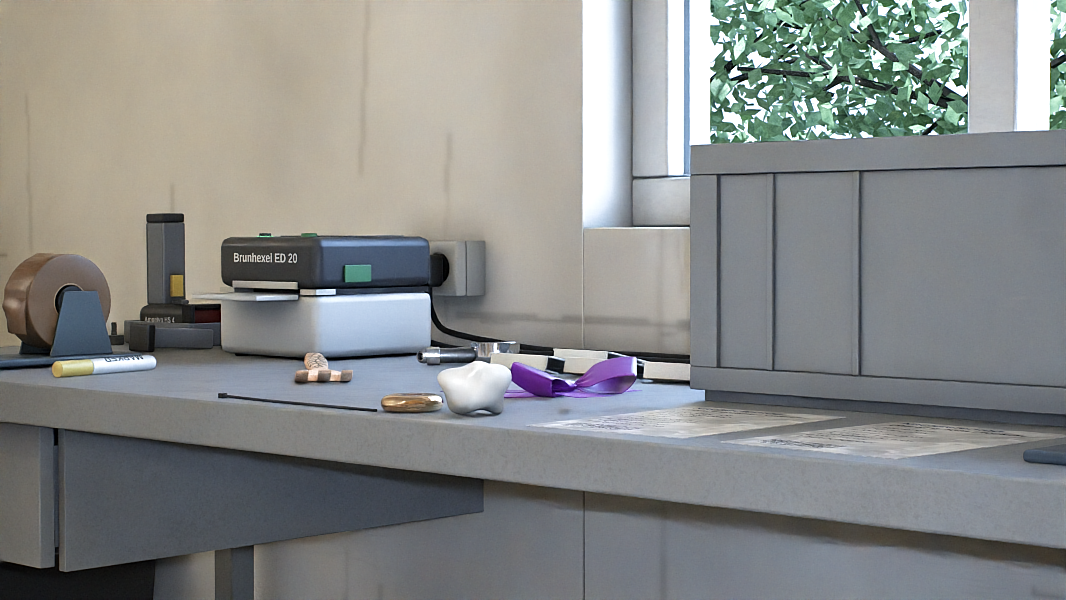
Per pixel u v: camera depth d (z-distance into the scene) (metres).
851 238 1.624
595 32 2.413
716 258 1.716
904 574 2.103
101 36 3.089
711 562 2.282
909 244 1.586
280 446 1.686
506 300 2.498
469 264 2.503
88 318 2.228
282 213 2.797
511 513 2.501
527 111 2.464
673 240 2.308
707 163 1.719
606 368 1.826
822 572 2.175
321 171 2.737
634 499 2.360
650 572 2.345
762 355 1.689
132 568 2.907
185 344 2.489
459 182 2.551
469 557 2.555
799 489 1.314
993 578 2.030
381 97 2.649
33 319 2.186
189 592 2.969
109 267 3.090
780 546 2.213
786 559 2.208
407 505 2.331
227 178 2.881
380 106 2.651
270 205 2.815
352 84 2.688
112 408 1.854
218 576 2.788
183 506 2.104
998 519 1.212
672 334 2.313
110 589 2.882
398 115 2.627
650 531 2.344
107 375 2.061
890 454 1.318
